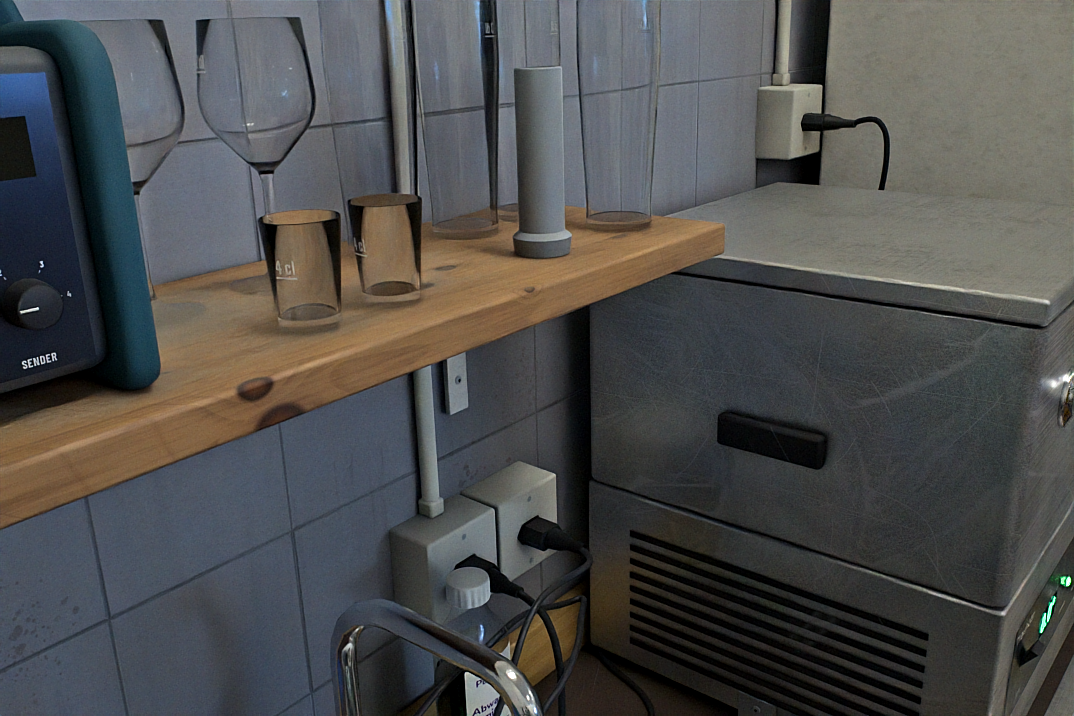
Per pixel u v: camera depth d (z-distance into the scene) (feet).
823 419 2.731
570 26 3.029
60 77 1.313
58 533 2.046
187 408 1.405
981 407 2.444
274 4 2.212
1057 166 3.678
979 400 2.443
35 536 2.009
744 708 3.178
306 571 2.599
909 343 2.518
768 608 3.023
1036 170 3.727
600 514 3.369
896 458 2.624
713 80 3.744
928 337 2.482
